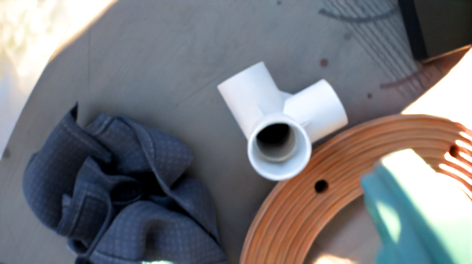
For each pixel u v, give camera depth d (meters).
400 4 0.206
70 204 0.184
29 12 0.377
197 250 0.199
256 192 0.238
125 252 0.176
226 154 0.234
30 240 0.255
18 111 0.402
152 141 0.198
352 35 0.216
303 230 0.221
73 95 0.230
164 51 0.222
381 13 0.212
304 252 0.223
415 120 0.206
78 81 0.228
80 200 0.187
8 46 0.386
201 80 0.225
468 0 0.157
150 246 0.195
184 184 0.220
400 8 0.208
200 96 0.227
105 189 0.201
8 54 0.388
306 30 0.217
